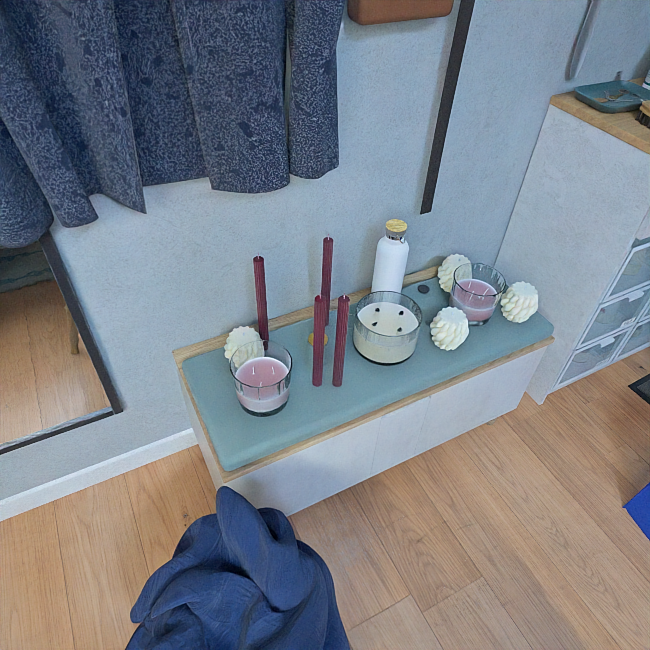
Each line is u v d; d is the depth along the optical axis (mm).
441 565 1312
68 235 946
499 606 1248
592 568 1320
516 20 1099
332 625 796
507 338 1255
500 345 1238
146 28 745
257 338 1113
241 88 781
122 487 1431
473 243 1551
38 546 1310
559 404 1692
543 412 1667
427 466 1512
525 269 1556
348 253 1325
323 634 727
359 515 1398
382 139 1139
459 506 1427
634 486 1490
